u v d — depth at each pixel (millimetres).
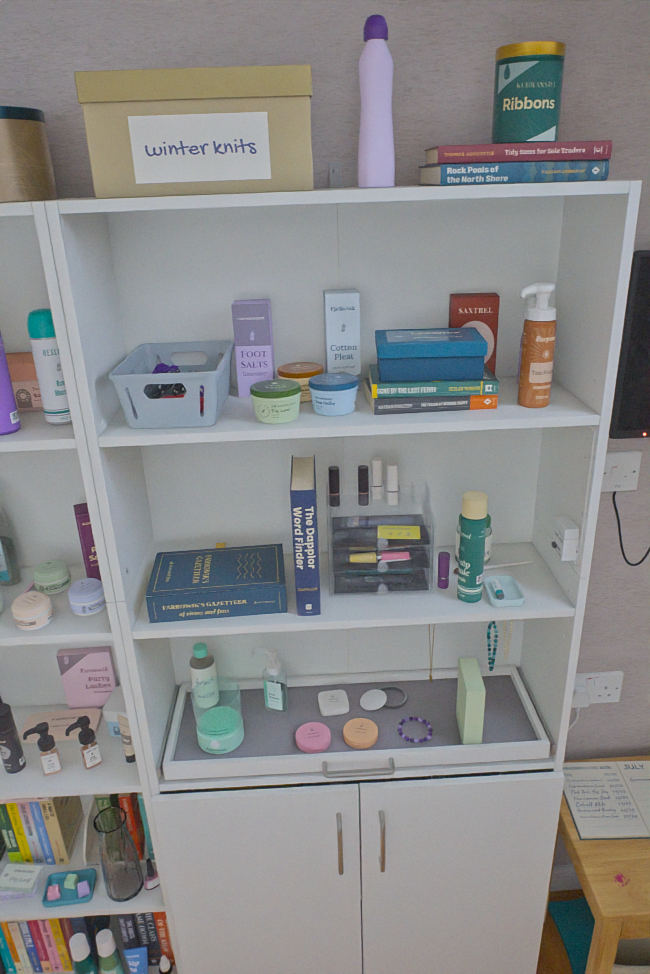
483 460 1368
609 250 1017
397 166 1180
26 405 1185
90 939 1653
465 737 1346
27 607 1197
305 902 1462
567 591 1253
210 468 1351
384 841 1348
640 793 1569
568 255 1174
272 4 1080
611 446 1402
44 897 1491
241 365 1208
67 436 1067
